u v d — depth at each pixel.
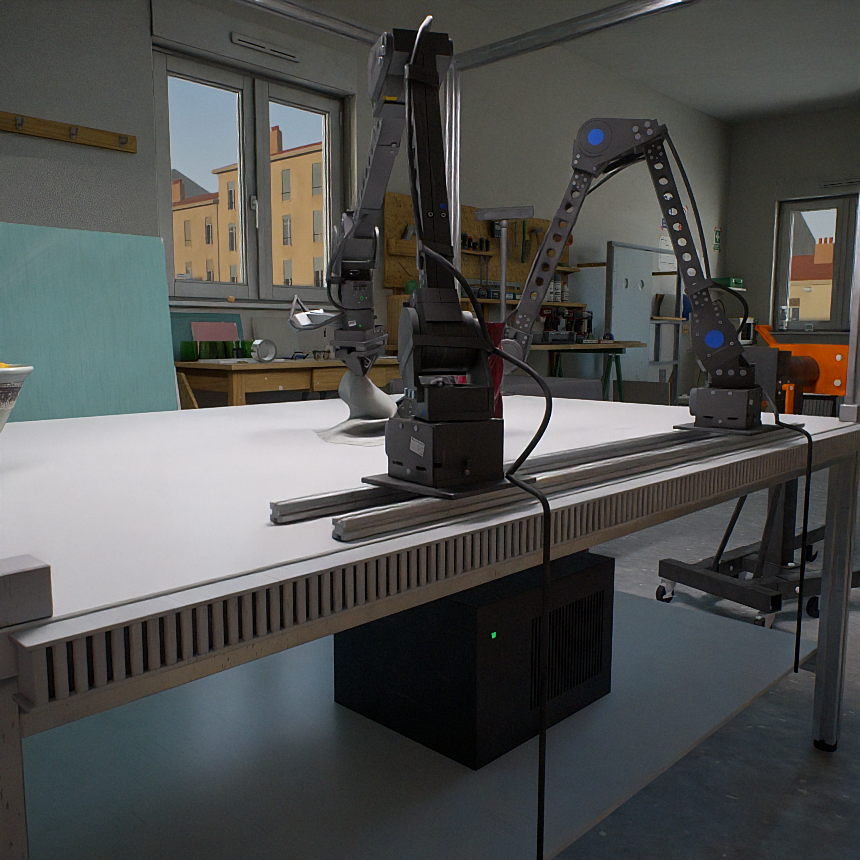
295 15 2.029
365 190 1.264
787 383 2.622
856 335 1.738
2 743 0.530
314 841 1.133
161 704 1.547
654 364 6.608
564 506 0.900
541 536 0.880
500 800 1.234
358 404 1.496
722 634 1.915
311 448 1.314
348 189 4.546
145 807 1.213
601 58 6.017
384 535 0.756
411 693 1.404
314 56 4.196
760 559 2.659
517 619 1.358
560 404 2.124
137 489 0.971
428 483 0.850
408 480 0.882
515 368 1.458
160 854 1.104
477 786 1.272
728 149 7.952
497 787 1.269
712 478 1.165
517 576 1.447
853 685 2.191
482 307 5.371
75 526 0.787
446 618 1.328
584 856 1.473
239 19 3.857
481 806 1.218
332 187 4.478
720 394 1.373
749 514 4.246
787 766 1.781
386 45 0.962
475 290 5.005
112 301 2.347
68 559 0.673
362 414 1.545
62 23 3.281
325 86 4.286
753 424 1.384
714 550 3.543
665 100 6.951
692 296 1.396
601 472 1.035
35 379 2.190
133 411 2.394
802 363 2.715
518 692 1.379
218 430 1.547
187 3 3.656
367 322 1.444
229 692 1.599
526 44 2.251
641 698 1.579
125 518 0.821
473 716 1.306
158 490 0.965
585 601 1.504
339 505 0.849
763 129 7.775
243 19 3.886
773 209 7.781
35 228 2.190
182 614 0.572
